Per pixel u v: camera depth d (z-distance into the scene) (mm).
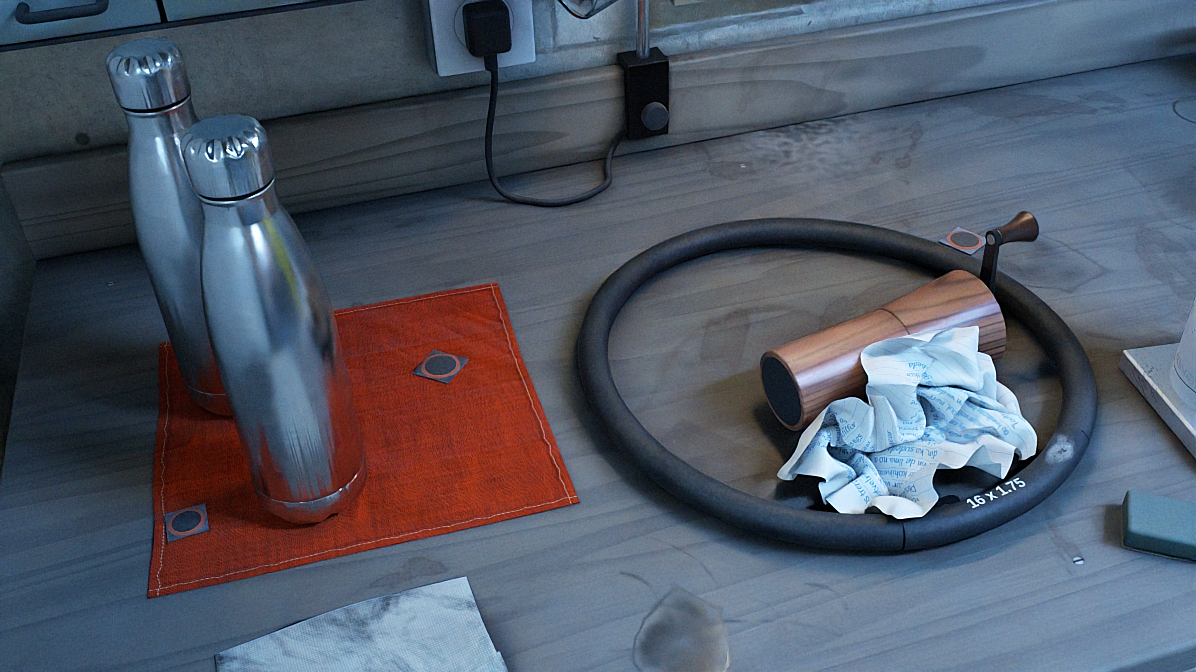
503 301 884
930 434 737
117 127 934
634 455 719
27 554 694
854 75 1088
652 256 888
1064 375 764
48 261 956
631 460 724
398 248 952
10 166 913
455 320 867
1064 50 1145
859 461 712
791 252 926
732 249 933
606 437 758
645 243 945
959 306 752
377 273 924
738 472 728
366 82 974
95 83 908
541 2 979
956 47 1104
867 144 1066
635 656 619
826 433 710
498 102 995
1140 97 1122
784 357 729
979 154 1043
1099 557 662
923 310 752
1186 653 615
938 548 672
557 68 1019
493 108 959
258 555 685
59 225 943
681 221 970
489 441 758
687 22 1030
